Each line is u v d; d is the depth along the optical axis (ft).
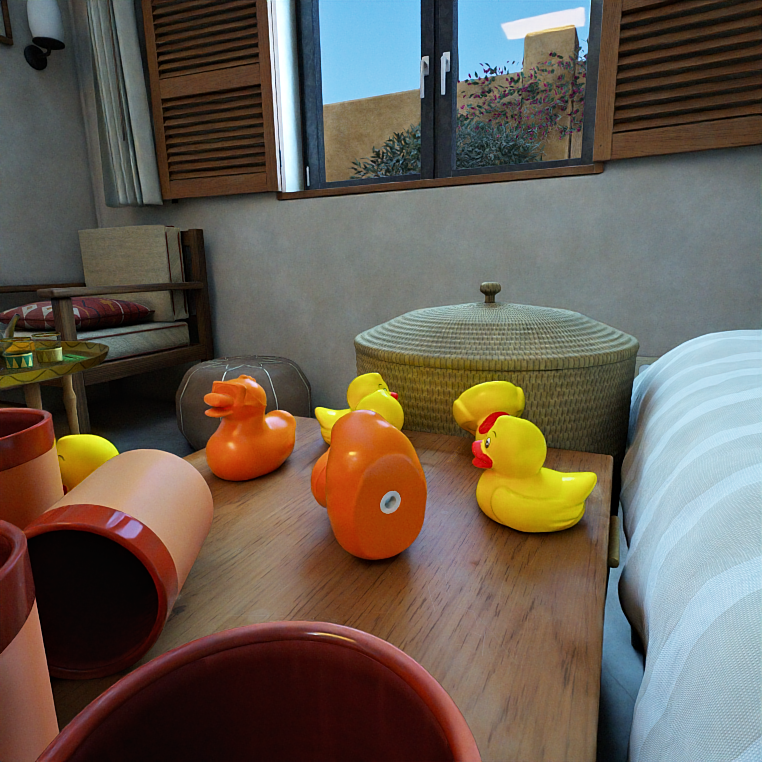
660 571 0.995
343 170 16.791
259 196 6.861
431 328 2.173
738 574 0.750
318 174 7.126
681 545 0.955
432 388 2.001
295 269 6.859
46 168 7.405
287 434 1.624
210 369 5.752
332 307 6.742
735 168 4.691
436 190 5.865
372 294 6.463
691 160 4.815
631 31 4.727
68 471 1.130
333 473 1.020
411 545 1.161
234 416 1.500
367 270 6.425
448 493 1.420
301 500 1.394
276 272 6.994
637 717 0.866
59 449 1.150
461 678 0.786
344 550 1.145
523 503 1.180
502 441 1.216
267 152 6.547
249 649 0.406
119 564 1.050
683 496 1.062
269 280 7.068
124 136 6.716
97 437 1.203
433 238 5.992
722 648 0.664
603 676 2.661
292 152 6.984
